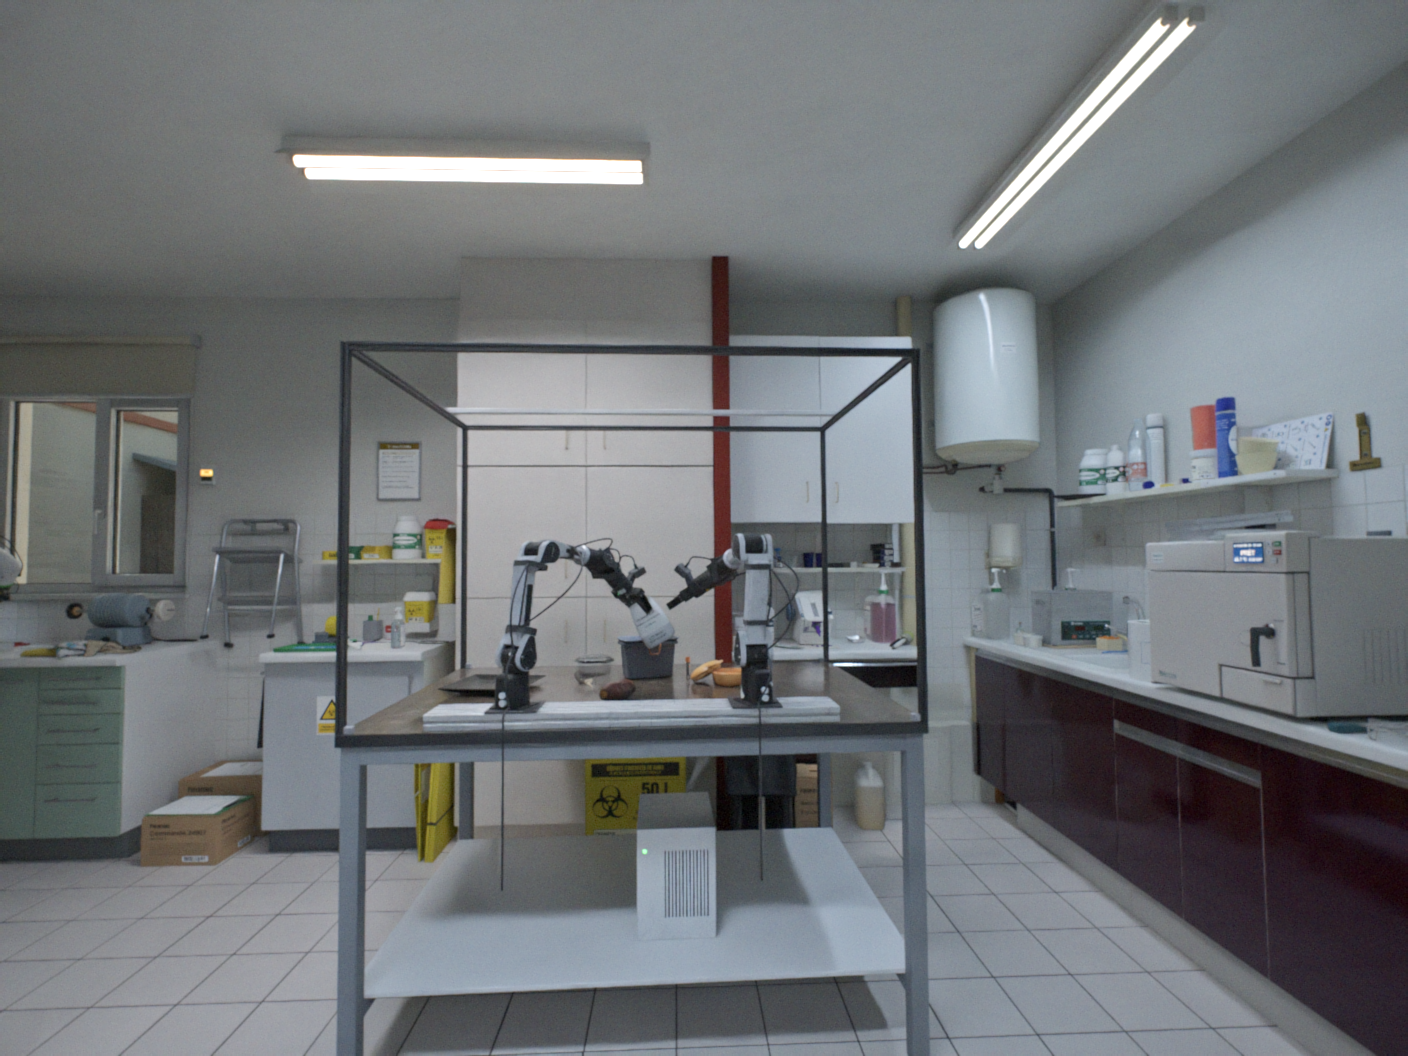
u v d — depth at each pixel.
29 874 2.741
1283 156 2.299
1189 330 2.722
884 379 1.927
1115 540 3.176
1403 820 1.441
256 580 3.470
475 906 2.012
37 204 2.615
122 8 1.699
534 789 2.975
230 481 3.493
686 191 2.559
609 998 1.933
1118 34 1.808
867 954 1.752
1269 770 1.766
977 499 3.651
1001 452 3.199
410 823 2.909
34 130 2.171
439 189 2.388
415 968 1.706
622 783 2.687
